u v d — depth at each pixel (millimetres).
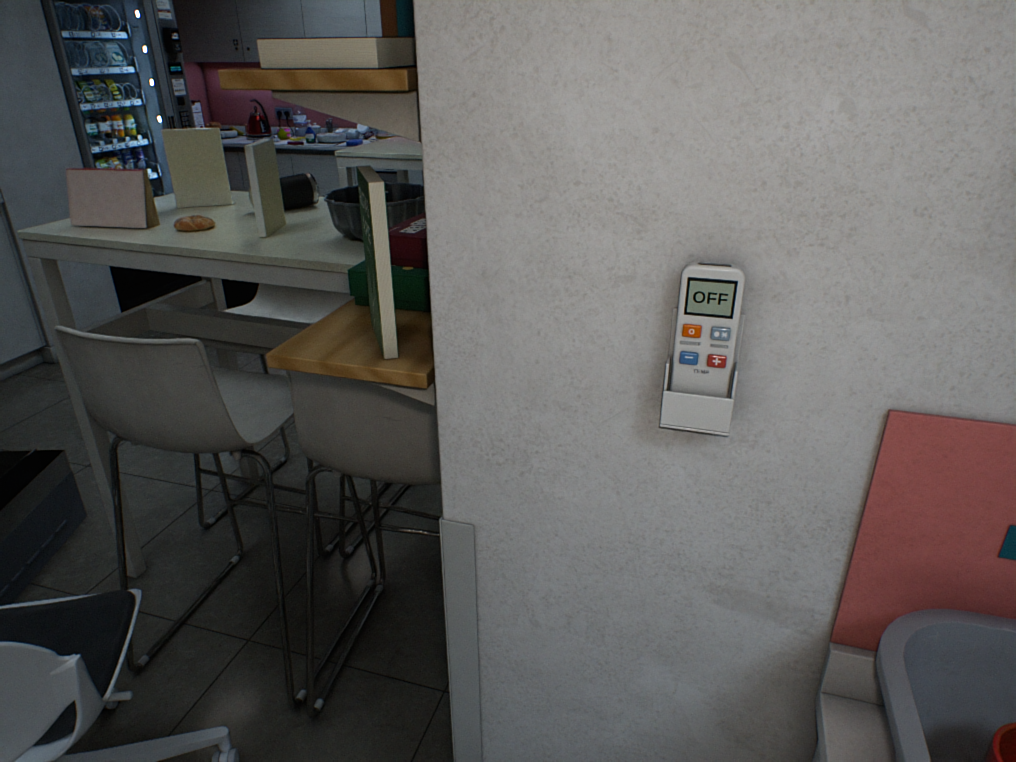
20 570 2165
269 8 5081
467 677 913
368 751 1669
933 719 649
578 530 764
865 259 564
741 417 653
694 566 738
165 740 1552
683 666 799
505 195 632
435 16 586
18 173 3457
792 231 572
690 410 633
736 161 563
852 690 722
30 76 3456
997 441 587
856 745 680
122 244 1652
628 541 750
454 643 894
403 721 1743
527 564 806
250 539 2397
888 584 672
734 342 604
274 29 5135
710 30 531
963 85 498
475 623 867
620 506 734
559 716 896
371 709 1776
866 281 571
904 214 543
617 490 727
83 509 2505
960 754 657
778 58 525
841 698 729
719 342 607
